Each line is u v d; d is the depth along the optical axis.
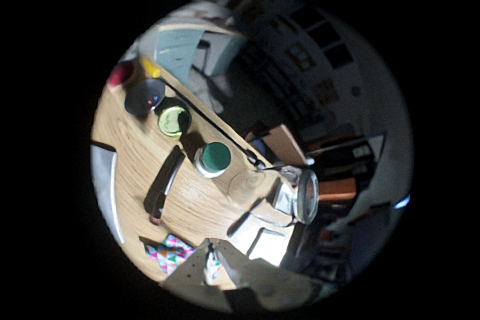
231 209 0.176
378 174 1.211
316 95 1.909
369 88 0.724
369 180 0.393
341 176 0.609
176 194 0.117
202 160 0.103
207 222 0.136
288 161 0.643
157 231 0.068
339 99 1.605
